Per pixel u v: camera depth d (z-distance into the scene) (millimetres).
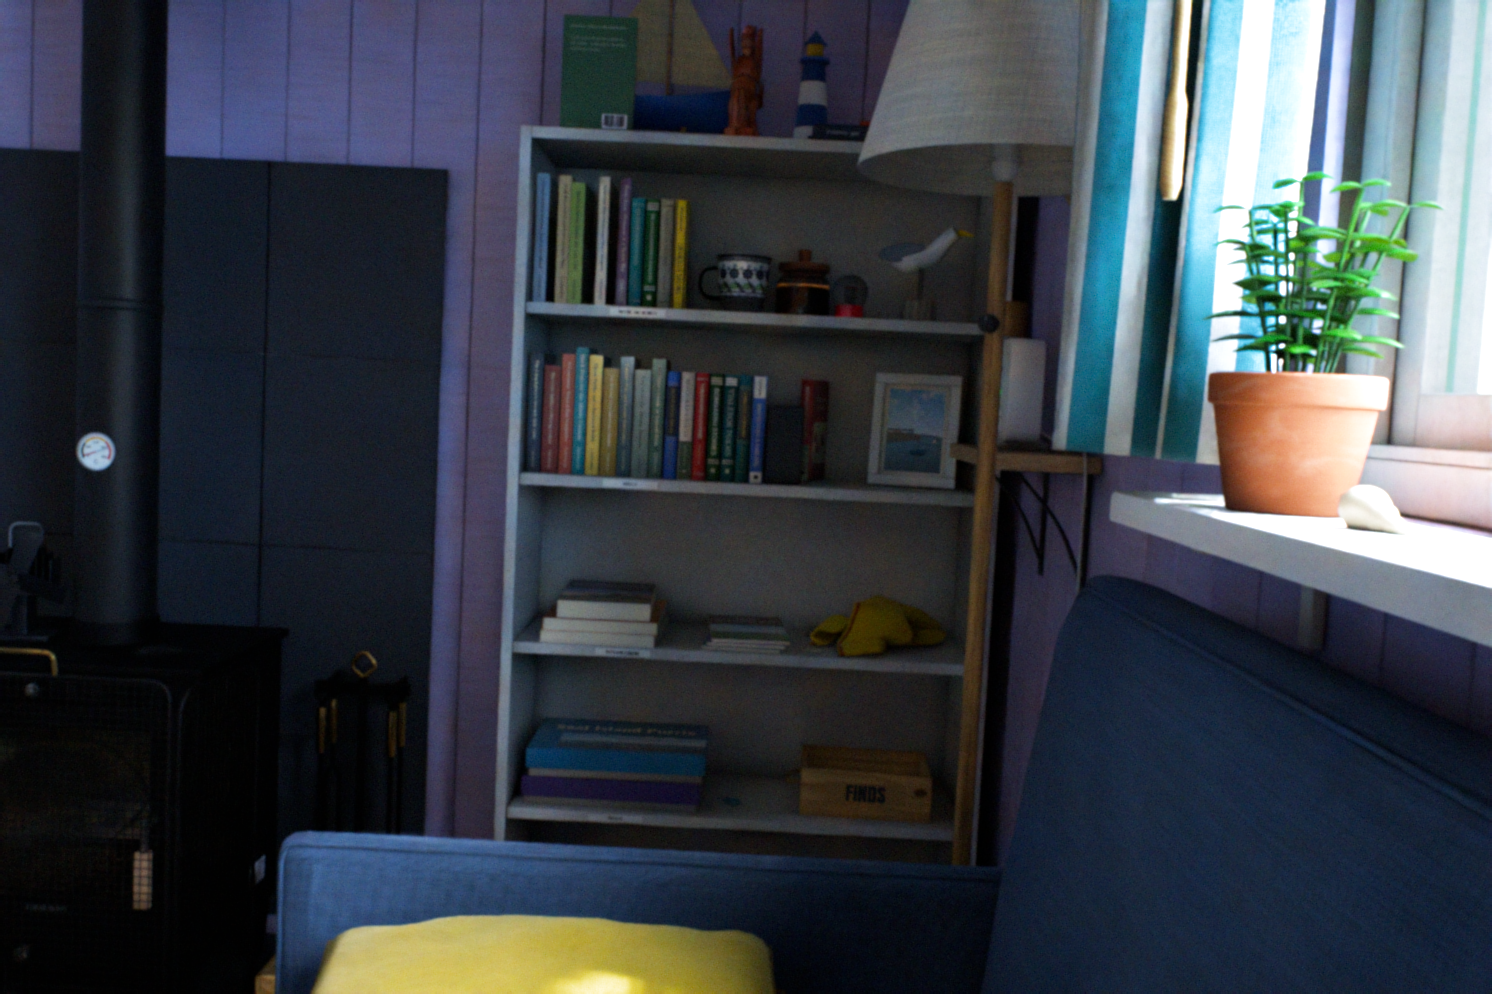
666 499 2405
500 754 2164
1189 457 1001
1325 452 870
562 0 2372
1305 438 869
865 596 2413
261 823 2325
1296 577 732
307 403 2395
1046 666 1913
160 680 2028
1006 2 1355
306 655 2427
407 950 1145
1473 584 557
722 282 2218
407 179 2365
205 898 2092
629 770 2188
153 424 2172
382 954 1137
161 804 2015
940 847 2423
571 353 2388
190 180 2369
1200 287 988
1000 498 2325
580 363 2152
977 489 1508
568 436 2169
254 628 2365
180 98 2392
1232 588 1205
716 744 2435
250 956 2204
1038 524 2009
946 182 1643
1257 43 971
